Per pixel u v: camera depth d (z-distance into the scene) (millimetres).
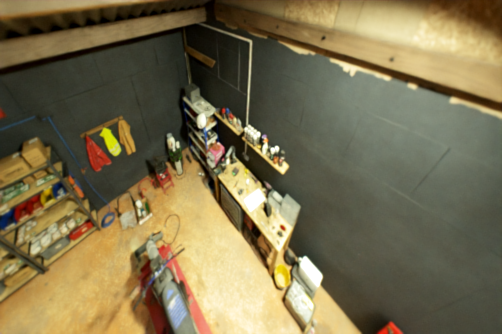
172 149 4859
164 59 4181
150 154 4824
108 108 3660
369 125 1743
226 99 3690
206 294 3141
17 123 2740
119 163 4255
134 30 2535
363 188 1997
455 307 1669
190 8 3072
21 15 1053
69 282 3286
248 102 3124
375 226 2031
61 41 2033
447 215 1498
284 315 2938
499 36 1044
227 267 3424
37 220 3239
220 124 4278
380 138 1705
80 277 3338
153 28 2713
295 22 1935
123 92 3766
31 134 2939
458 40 1163
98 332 2824
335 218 2449
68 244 3636
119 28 2396
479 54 1118
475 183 1313
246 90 3075
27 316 2966
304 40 1921
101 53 3254
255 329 2827
